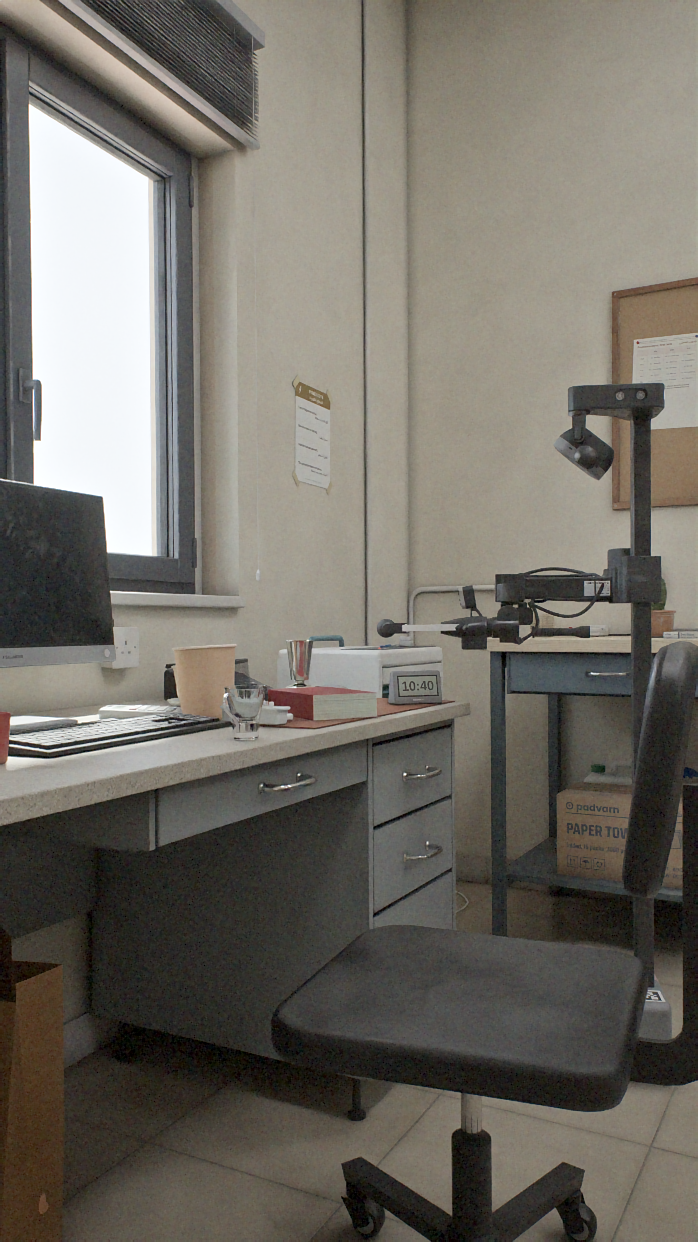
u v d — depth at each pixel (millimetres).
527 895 3283
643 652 2033
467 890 3347
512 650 2715
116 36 2138
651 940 2033
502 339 3407
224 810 1370
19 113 2075
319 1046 1104
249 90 2595
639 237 3186
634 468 2034
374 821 1786
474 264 3455
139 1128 1789
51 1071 1449
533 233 3353
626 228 3205
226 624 2559
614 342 3208
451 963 1324
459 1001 1192
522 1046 1066
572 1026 1118
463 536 3479
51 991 1454
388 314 3434
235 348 2611
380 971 1295
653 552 3168
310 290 2953
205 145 2587
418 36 3553
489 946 1392
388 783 1839
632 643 2046
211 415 2649
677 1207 1544
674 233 3134
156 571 2459
